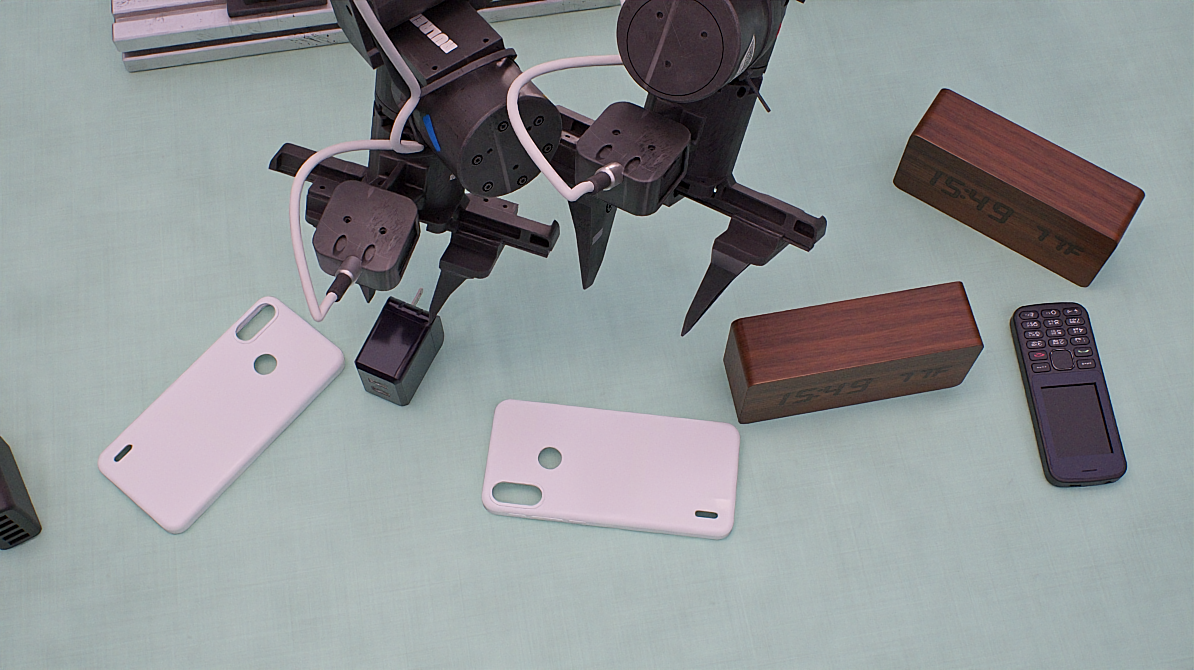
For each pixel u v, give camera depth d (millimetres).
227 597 864
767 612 862
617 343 937
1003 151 923
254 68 1028
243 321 931
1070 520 887
